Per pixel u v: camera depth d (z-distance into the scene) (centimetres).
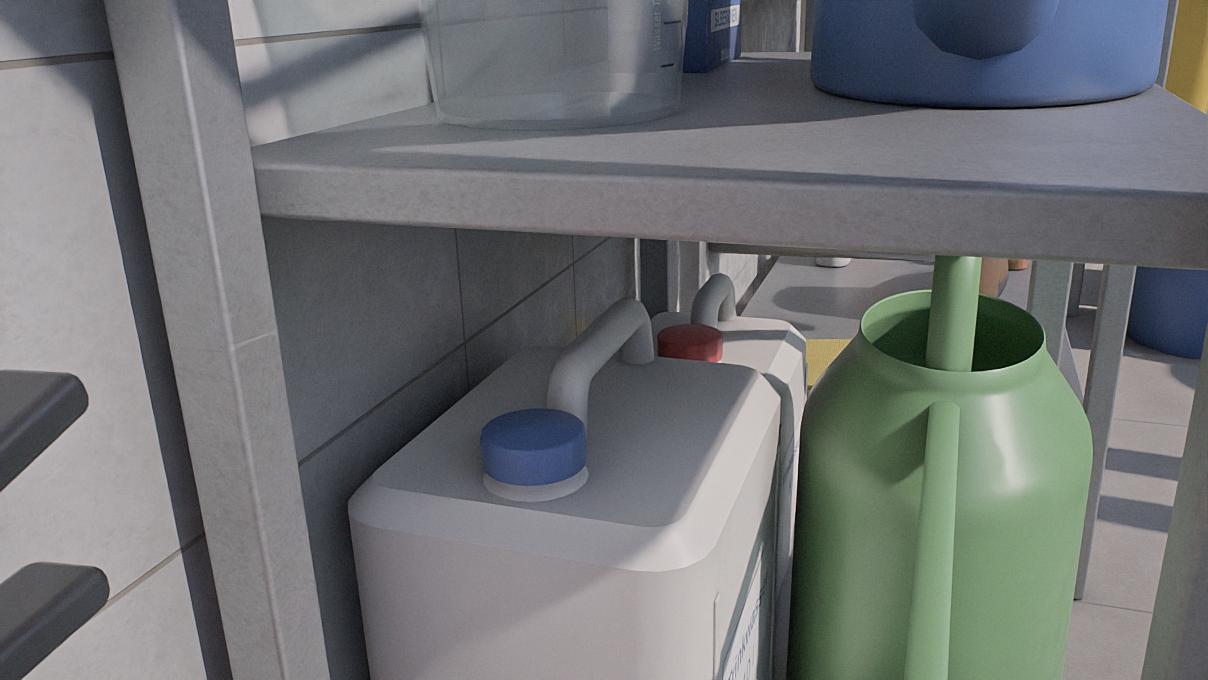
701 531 45.2
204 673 43.6
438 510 47.2
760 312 138.3
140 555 39.4
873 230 30.5
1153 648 30.8
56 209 34.3
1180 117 41.3
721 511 47.5
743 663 55.6
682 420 54.9
